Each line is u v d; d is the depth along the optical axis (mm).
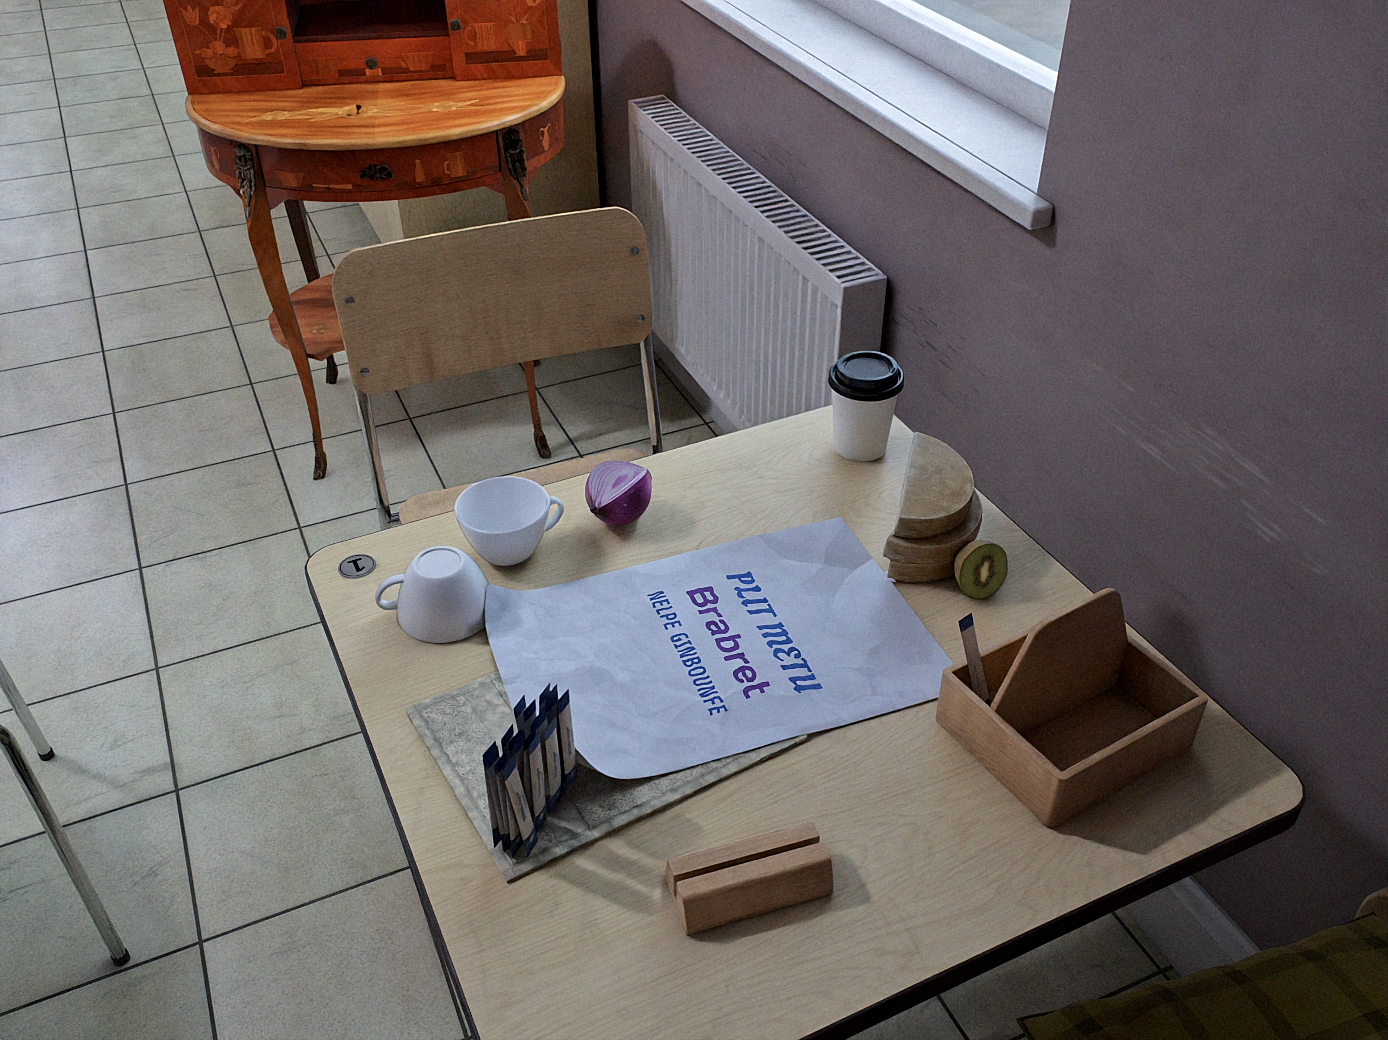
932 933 952
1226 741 1101
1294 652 1417
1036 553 1304
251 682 2200
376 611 1240
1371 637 1314
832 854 1009
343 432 2810
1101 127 1480
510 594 1241
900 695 1142
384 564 1296
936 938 949
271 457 2735
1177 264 1425
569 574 1282
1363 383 1241
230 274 3409
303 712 2143
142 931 1813
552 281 1784
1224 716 1124
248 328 3179
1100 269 1544
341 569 1288
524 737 970
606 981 922
